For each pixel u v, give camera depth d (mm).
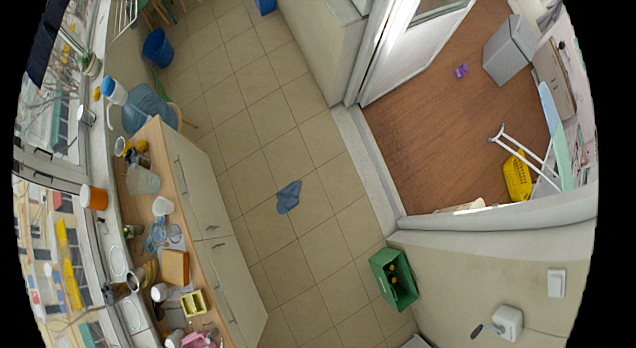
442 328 1109
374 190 1759
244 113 1847
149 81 1761
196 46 1950
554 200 356
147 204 944
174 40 1970
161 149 981
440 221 1079
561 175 905
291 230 1720
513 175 1615
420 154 1805
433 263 1027
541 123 1894
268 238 1711
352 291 1657
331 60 1357
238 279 1330
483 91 1912
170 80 1901
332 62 1356
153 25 2016
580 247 170
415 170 1786
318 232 1719
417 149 1811
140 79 1575
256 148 1806
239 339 969
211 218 1310
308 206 1745
